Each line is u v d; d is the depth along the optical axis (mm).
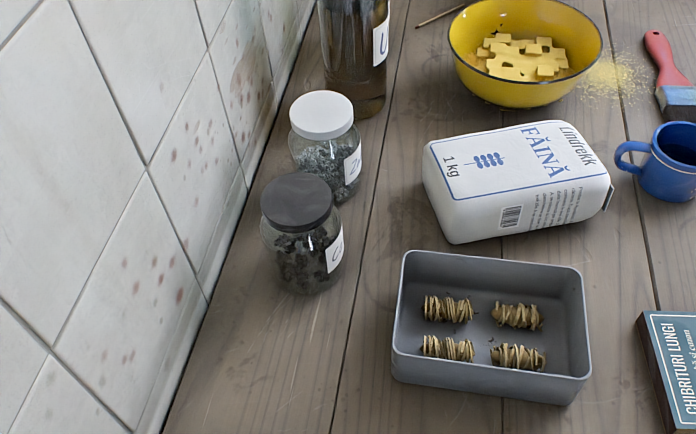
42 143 331
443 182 595
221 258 634
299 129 591
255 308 591
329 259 559
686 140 662
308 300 595
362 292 598
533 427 509
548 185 585
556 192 585
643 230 637
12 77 303
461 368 490
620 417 512
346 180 641
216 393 538
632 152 706
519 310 550
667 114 730
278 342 567
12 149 308
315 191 535
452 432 509
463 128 744
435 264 567
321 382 540
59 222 353
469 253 624
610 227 638
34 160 326
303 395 534
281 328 576
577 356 516
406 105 775
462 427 511
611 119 743
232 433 515
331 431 513
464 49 791
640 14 880
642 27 859
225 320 584
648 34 826
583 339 502
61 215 354
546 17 784
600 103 762
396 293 596
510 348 538
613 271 604
